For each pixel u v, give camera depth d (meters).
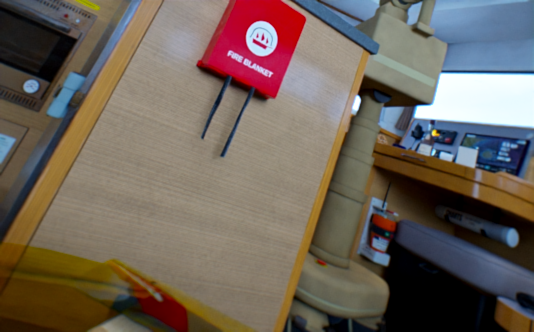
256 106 0.779
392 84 1.325
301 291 1.049
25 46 1.630
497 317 1.036
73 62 1.367
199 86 0.715
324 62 0.892
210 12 0.741
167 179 0.666
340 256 1.227
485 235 1.563
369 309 1.115
